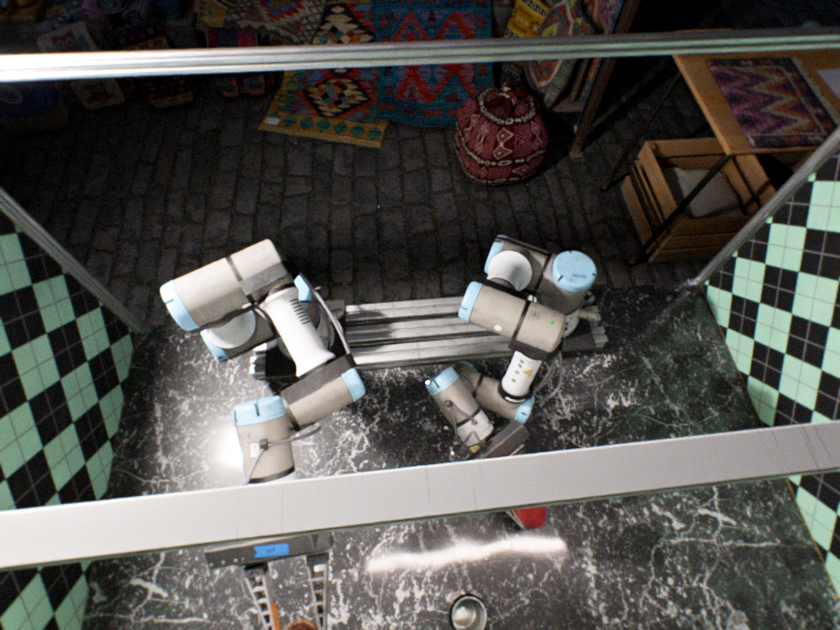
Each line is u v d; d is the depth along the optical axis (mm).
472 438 892
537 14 2620
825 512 963
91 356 981
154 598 909
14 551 324
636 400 1127
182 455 1033
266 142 2533
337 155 2503
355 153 2515
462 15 2685
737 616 928
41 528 331
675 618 923
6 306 771
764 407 1098
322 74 2707
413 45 625
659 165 2331
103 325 1032
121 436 1048
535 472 360
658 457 369
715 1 3305
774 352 1057
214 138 2528
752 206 2205
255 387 1110
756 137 1574
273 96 2702
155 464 1023
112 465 1019
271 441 606
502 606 923
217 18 2592
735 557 977
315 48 614
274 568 940
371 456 1046
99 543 328
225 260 715
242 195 2353
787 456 372
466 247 2259
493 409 967
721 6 3270
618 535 989
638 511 1012
